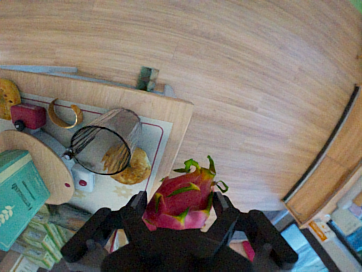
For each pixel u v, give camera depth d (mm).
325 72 889
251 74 916
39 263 254
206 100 994
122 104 220
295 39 790
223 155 1199
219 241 71
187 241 79
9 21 632
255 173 1314
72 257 59
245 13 729
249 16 737
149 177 285
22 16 635
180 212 134
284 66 884
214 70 905
